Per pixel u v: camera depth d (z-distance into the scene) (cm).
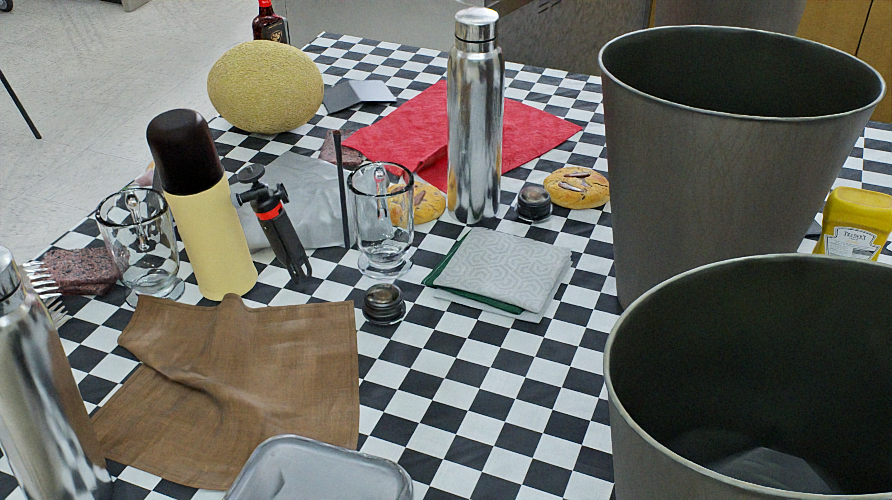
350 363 95.3
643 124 83.5
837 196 94.7
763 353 66.4
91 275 103.7
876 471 66.1
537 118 138.9
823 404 67.5
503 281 104.6
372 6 190.5
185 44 381.5
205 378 93.2
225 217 97.5
